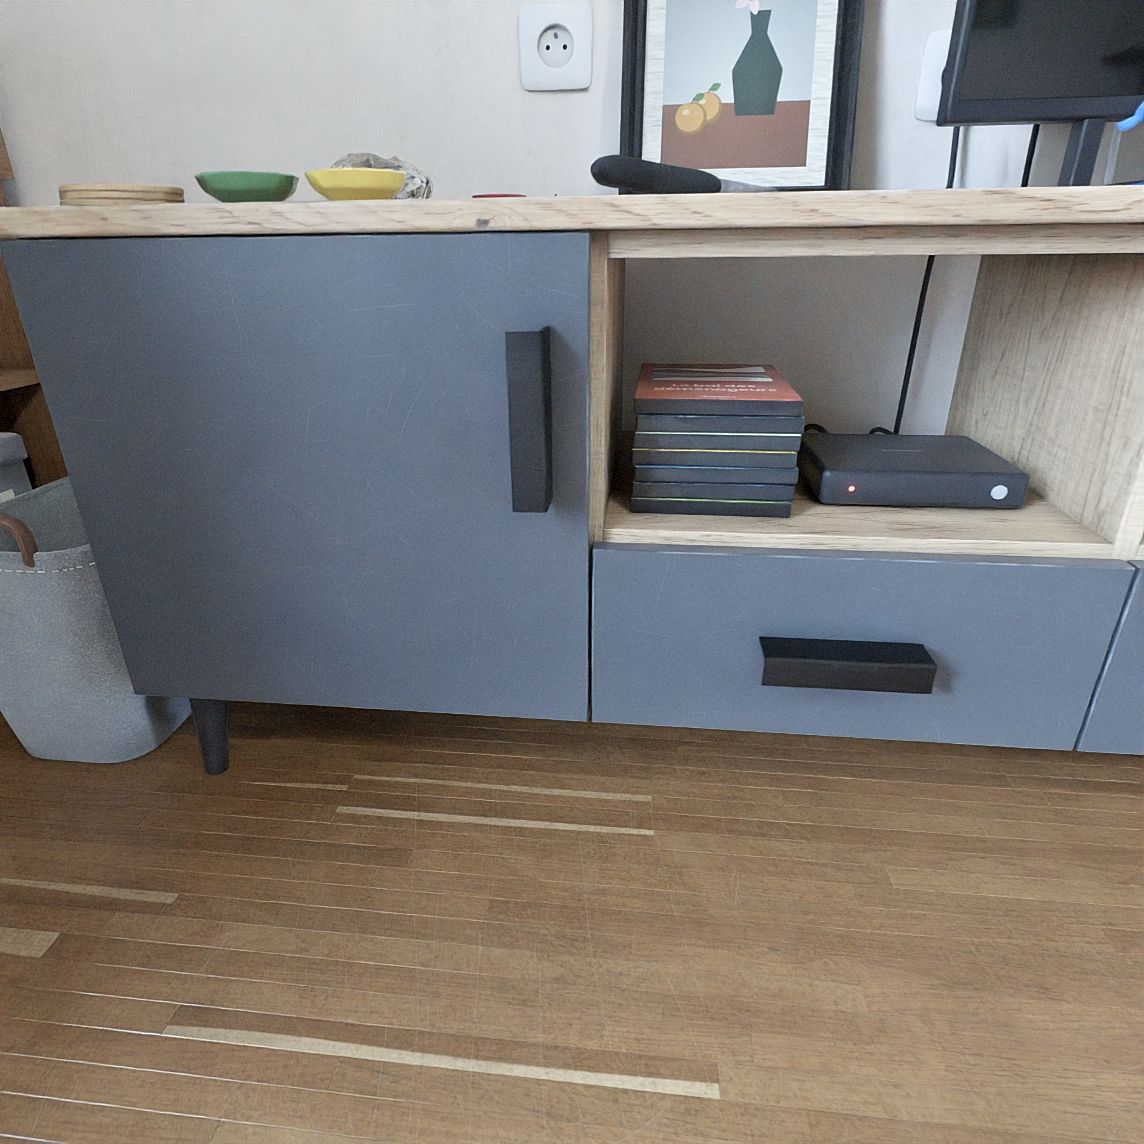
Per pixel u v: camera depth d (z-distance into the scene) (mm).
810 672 561
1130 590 543
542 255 492
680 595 584
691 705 626
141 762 804
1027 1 576
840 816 717
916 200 450
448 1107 478
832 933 596
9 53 861
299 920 613
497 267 498
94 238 541
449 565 597
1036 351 668
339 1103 481
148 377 560
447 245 496
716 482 604
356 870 662
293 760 805
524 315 509
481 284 504
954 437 714
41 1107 481
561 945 588
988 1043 513
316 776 780
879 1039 516
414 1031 525
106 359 558
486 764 795
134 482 599
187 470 589
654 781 767
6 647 729
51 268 533
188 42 836
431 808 734
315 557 608
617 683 625
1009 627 563
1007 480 604
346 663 649
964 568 548
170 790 762
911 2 747
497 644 623
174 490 597
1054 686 580
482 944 590
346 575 612
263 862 671
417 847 686
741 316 889
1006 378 723
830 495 626
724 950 583
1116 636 557
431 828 708
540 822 714
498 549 586
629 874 654
